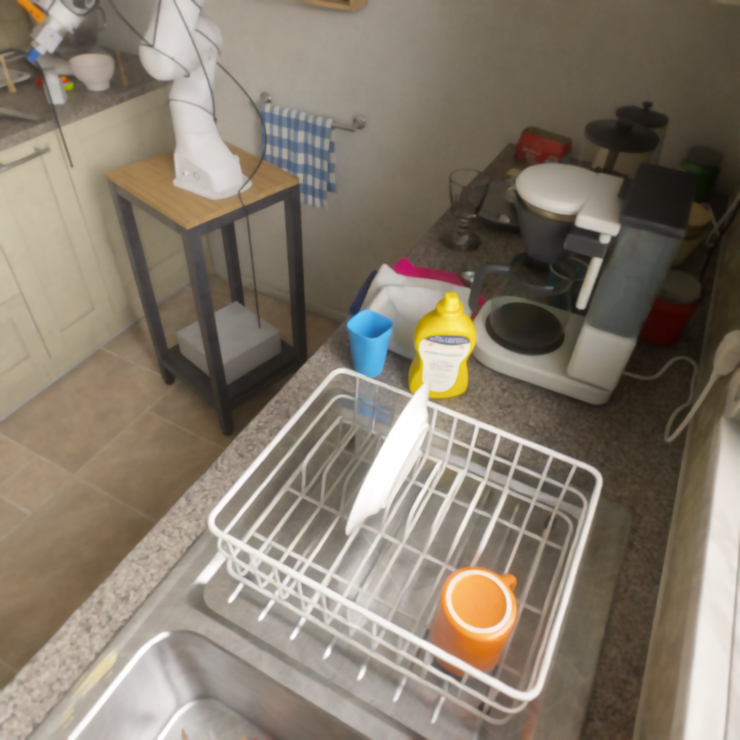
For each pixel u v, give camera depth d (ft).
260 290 8.778
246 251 8.476
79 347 7.488
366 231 7.245
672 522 2.677
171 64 4.545
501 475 2.837
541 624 2.252
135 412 7.002
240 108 7.042
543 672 1.810
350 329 3.086
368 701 2.112
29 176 5.896
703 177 4.816
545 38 5.094
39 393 7.161
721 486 2.045
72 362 7.472
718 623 1.691
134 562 2.446
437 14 5.389
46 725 1.994
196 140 5.154
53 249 6.434
